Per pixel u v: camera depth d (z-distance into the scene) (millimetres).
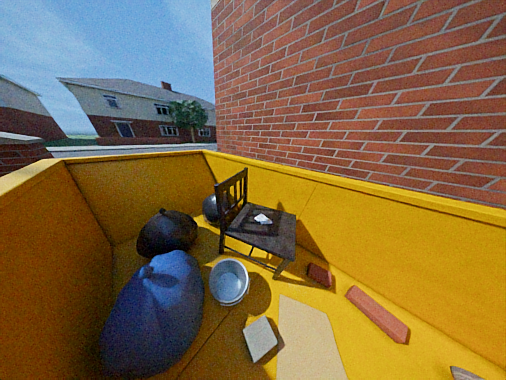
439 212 473
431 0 440
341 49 626
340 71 656
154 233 760
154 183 1265
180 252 702
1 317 284
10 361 266
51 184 673
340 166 814
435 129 527
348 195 664
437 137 531
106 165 1070
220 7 979
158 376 469
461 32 425
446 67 464
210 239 1086
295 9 688
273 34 802
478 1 393
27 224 445
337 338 573
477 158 487
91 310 515
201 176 1619
